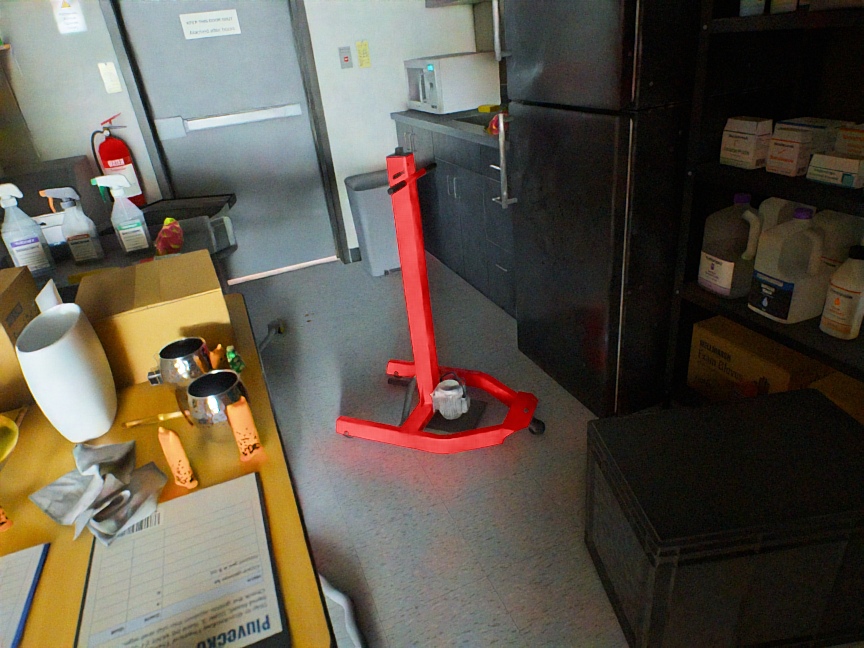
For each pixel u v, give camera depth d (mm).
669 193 1682
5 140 2854
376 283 3443
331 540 1696
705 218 1777
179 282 1187
